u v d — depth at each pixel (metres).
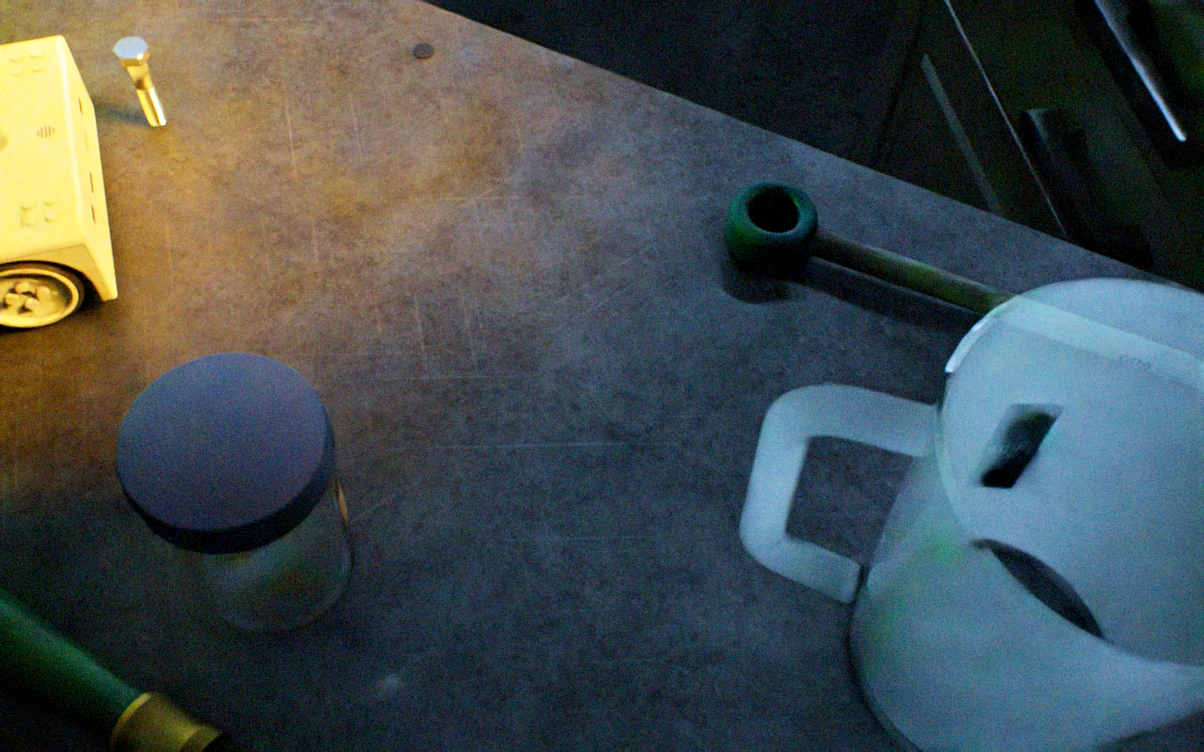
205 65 0.572
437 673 0.425
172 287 0.505
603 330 0.503
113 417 0.472
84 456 0.463
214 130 0.551
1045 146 0.978
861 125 1.442
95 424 0.470
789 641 0.436
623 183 0.545
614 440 0.476
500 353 0.495
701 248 0.527
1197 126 0.820
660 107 0.570
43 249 0.455
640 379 0.491
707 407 0.486
